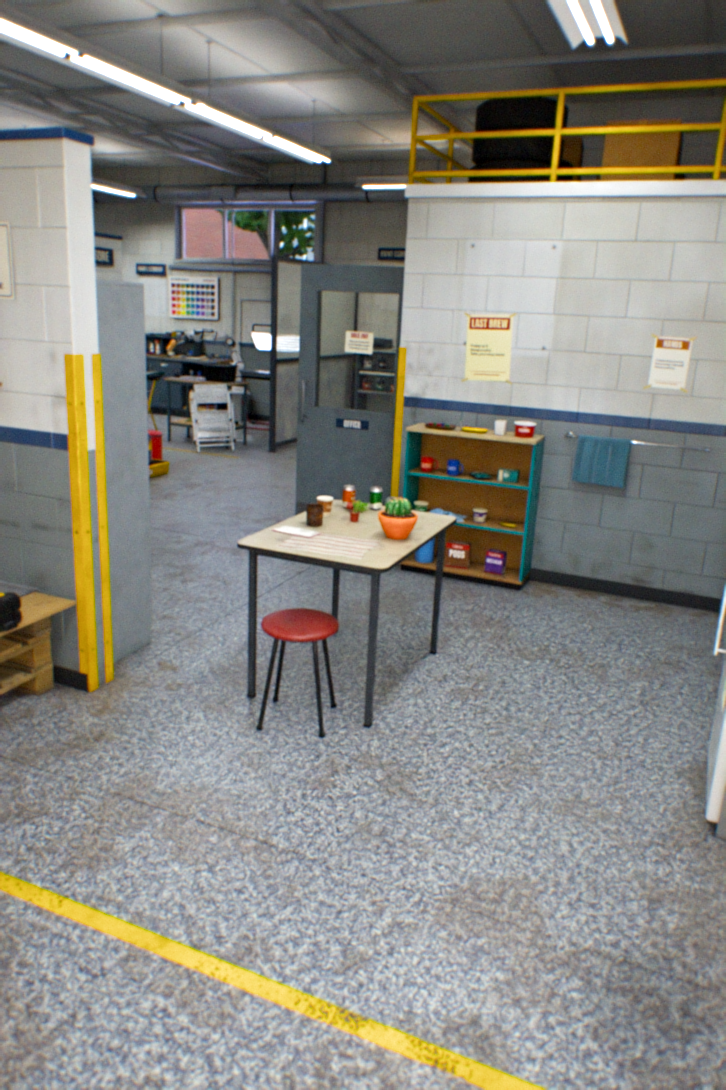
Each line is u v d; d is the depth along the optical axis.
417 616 4.784
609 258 4.886
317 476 6.280
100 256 7.909
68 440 3.377
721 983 2.212
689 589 5.149
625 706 3.787
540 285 5.079
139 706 3.563
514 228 5.061
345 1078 1.885
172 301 12.715
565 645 4.465
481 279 5.213
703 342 4.790
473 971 2.211
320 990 2.125
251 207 12.006
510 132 4.939
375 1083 1.876
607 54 6.105
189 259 12.617
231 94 7.901
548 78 6.865
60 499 3.479
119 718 3.453
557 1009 2.103
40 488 3.506
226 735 3.359
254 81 7.238
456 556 5.485
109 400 3.668
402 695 3.787
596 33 4.365
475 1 5.267
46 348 3.316
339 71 6.921
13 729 3.324
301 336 6.041
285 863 2.603
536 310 5.122
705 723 3.662
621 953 2.300
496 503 5.502
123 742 3.267
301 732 3.412
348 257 11.460
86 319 3.303
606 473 5.098
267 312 12.157
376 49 6.329
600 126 7.551
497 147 5.262
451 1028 2.031
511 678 4.022
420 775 3.138
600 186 4.796
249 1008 2.060
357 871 2.583
